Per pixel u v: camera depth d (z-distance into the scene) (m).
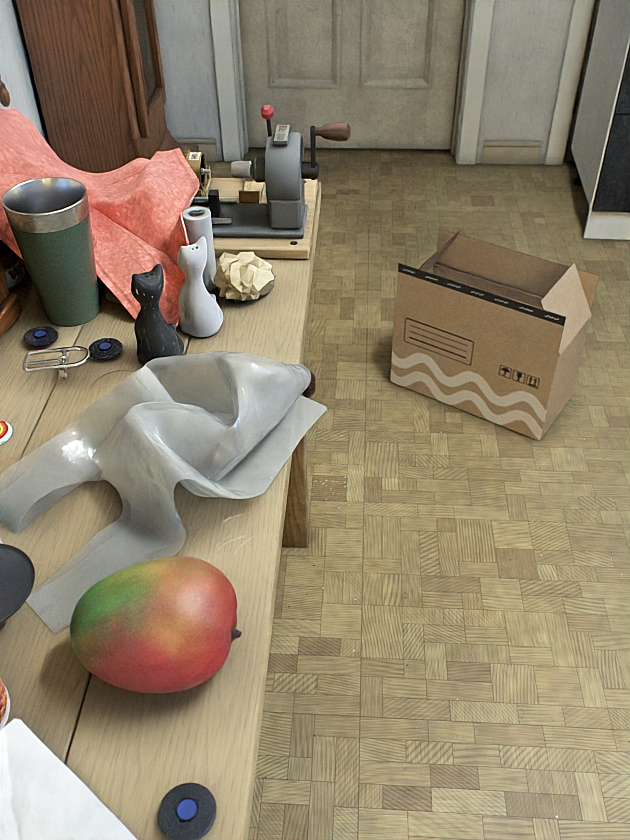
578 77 2.794
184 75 2.881
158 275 0.853
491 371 1.871
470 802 1.293
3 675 0.626
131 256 0.986
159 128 2.051
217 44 2.794
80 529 0.733
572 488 1.793
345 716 1.404
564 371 1.843
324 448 1.901
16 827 0.537
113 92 1.785
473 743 1.365
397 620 1.546
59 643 0.646
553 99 2.859
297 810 1.288
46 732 0.591
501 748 1.358
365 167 3.015
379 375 2.100
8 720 0.598
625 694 1.427
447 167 3.003
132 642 0.562
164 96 2.023
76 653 0.588
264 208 1.133
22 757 0.559
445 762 1.341
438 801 1.295
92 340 0.948
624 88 2.277
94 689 0.615
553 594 1.585
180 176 1.070
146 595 0.573
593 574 1.619
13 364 0.916
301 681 1.454
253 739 0.584
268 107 1.003
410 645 1.506
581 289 1.829
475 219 2.707
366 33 2.854
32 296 1.020
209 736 0.586
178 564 0.599
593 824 1.266
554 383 1.803
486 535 1.698
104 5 1.671
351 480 1.822
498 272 1.938
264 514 0.743
